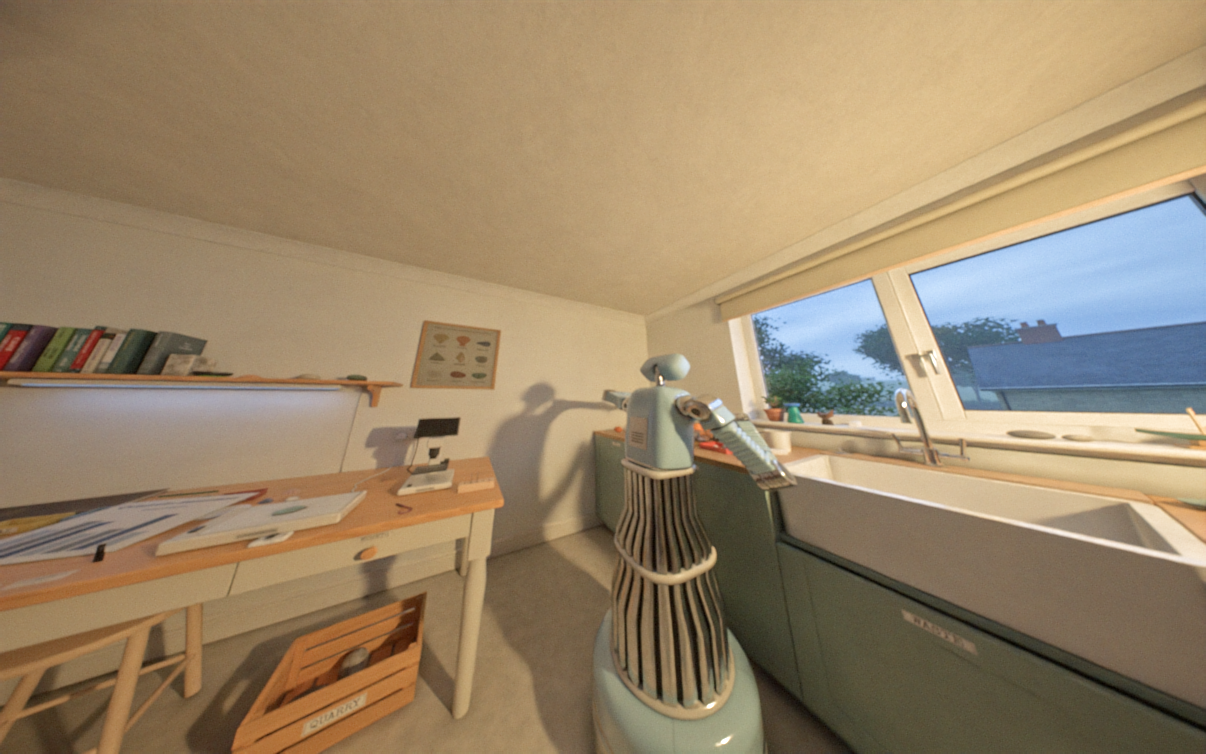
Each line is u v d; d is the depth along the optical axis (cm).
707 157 83.2
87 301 96.0
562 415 182.3
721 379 166.3
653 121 72.3
